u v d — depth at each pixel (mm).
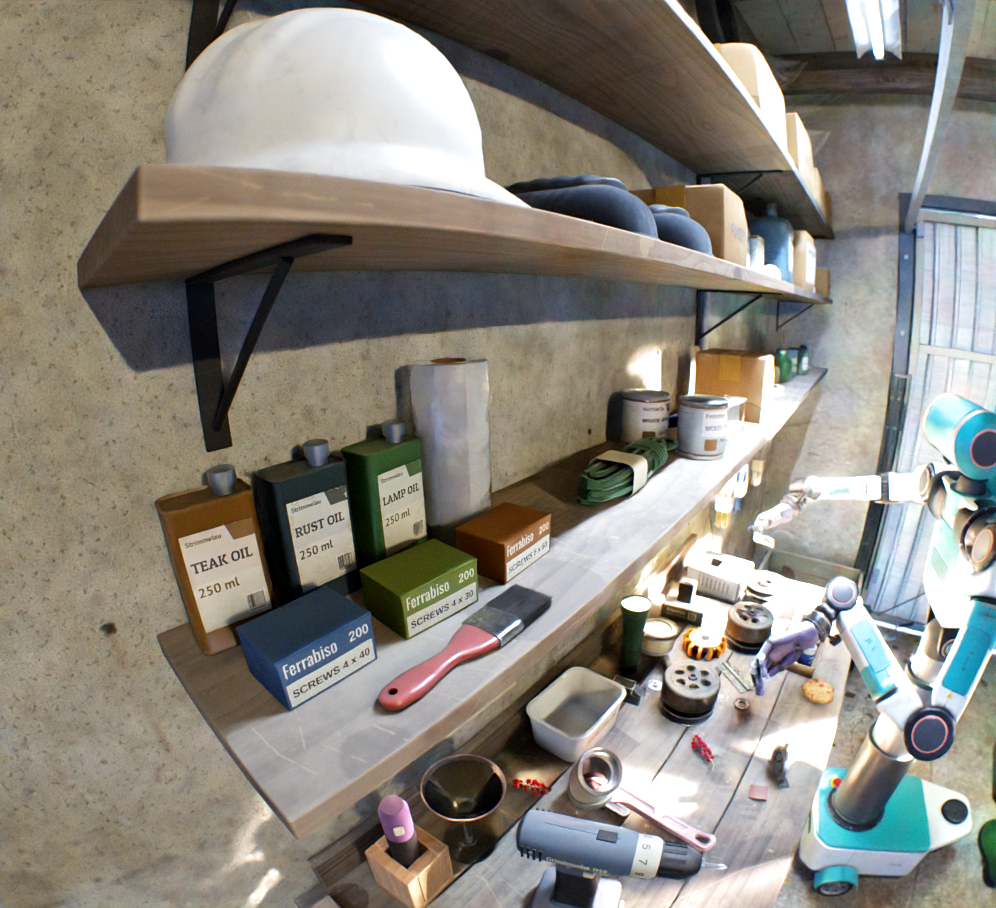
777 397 1366
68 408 306
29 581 292
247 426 429
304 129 209
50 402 294
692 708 840
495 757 816
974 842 901
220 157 206
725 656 1041
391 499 480
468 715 336
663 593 1315
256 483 445
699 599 1196
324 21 211
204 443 400
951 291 1699
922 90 1305
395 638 398
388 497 476
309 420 478
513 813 698
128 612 360
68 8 208
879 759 948
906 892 855
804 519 2366
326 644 330
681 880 552
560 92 675
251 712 306
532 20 456
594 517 621
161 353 357
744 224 731
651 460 733
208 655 359
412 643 392
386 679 349
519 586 452
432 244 301
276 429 452
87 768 326
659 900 526
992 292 1564
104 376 324
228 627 369
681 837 601
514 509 540
